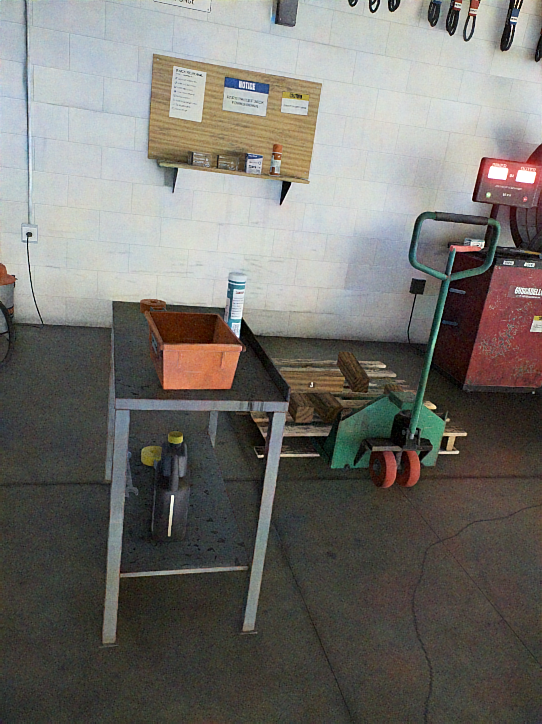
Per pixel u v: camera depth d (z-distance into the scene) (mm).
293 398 3016
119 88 3882
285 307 4669
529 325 4010
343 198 4481
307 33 4036
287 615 1921
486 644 1922
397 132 4408
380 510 2565
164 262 4328
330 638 1855
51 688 1577
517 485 2938
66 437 2803
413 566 2239
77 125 3897
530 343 4062
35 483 2425
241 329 2133
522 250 4256
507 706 1713
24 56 3704
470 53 4340
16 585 1896
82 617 1808
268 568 2120
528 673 1836
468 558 2331
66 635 1739
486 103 4494
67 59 3762
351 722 1596
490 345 3991
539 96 4574
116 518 1593
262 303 4613
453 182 4646
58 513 2261
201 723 1537
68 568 1994
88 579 1958
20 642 1698
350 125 4310
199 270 4408
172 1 3786
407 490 2752
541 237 4347
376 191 4523
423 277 4865
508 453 3266
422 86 4338
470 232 4827
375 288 4797
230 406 1557
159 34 3833
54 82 3787
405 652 1844
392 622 1955
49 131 3872
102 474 2547
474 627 1985
